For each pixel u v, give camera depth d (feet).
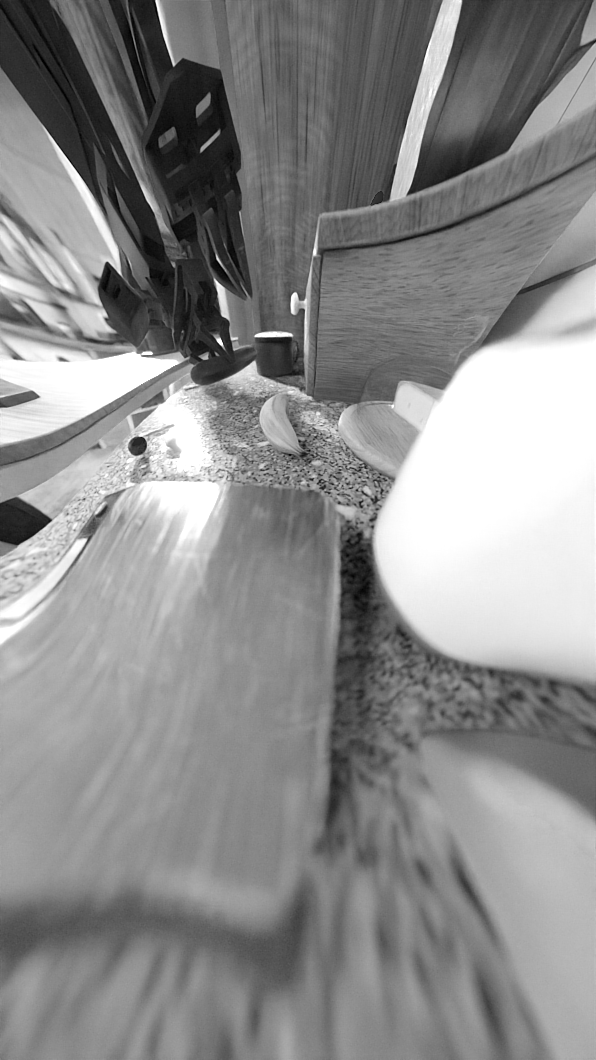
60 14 3.226
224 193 0.996
